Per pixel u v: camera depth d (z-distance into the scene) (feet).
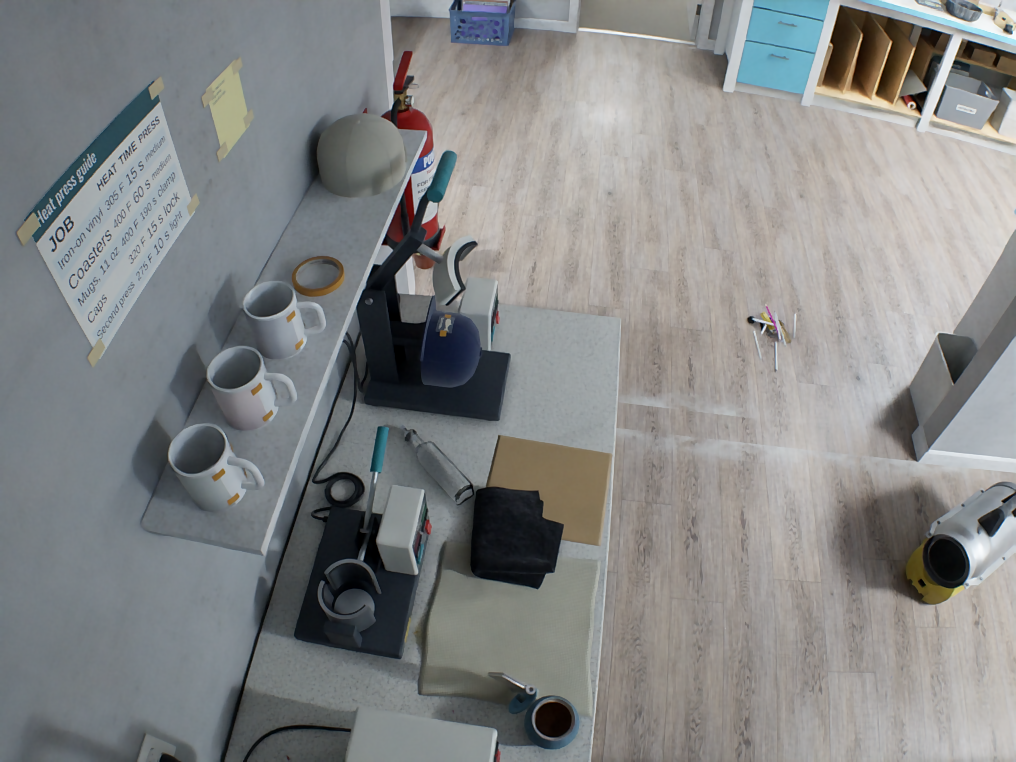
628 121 13.161
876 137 13.548
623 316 9.710
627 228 10.969
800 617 6.945
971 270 10.826
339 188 4.247
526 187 11.590
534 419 5.410
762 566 7.340
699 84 14.423
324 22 4.084
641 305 9.861
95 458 2.445
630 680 6.536
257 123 3.470
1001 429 7.522
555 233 10.823
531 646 4.256
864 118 14.074
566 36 15.765
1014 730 5.939
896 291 10.325
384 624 4.216
